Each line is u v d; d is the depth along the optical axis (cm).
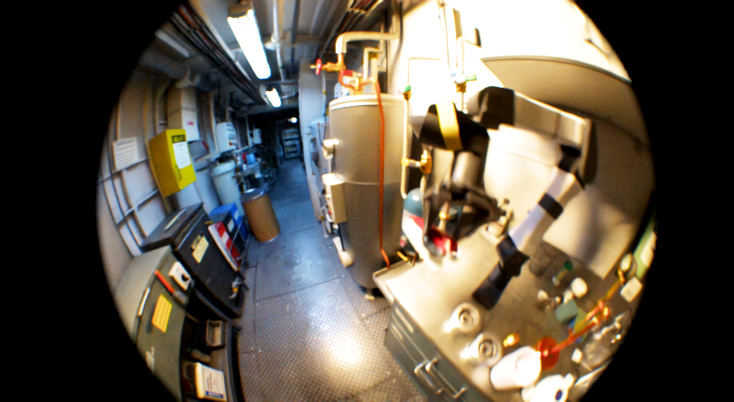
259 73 92.6
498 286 28.9
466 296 30.2
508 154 41.0
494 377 10.5
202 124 107.8
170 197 58.9
